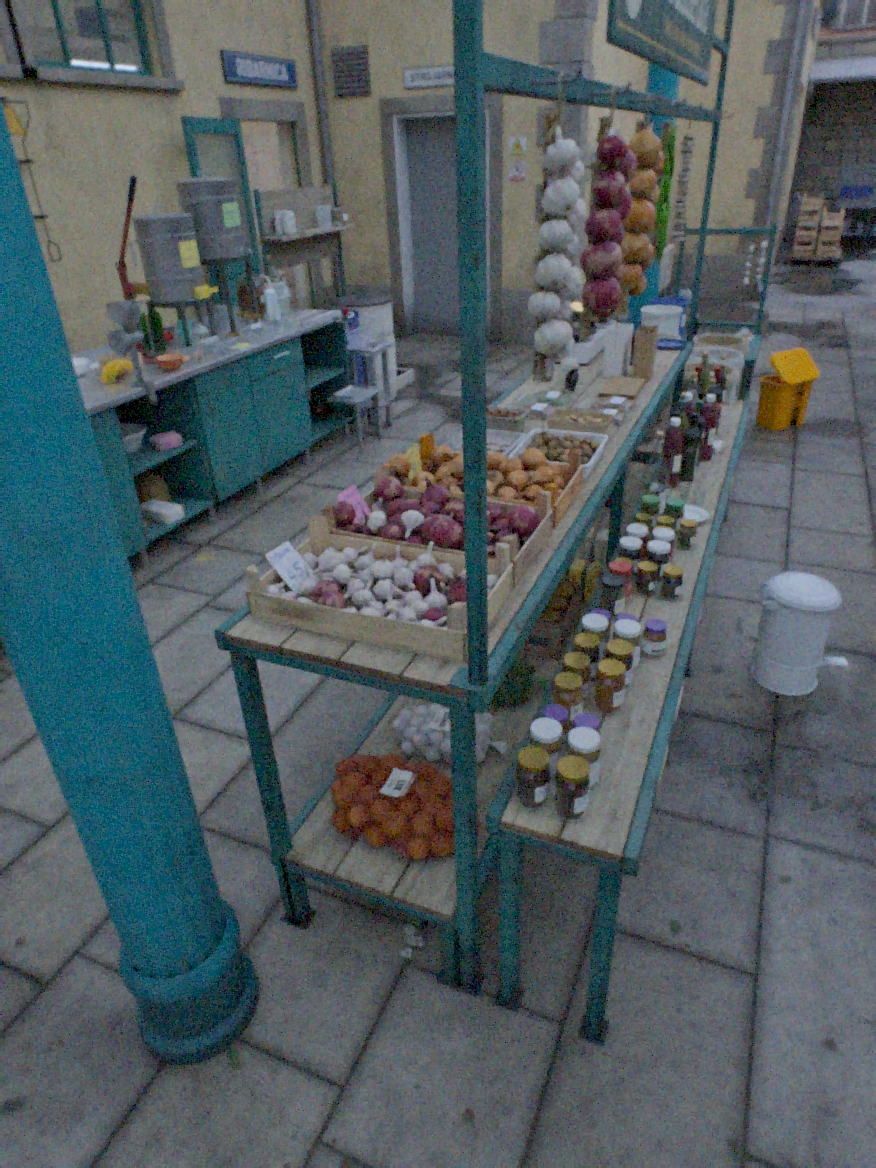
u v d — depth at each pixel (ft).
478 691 4.502
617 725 5.735
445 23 22.367
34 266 3.281
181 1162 5.086
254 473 14.615
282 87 23.094
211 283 20.533
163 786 4.623
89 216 17.600
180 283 13.534
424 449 7.515
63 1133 5.263
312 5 23.253
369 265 26.854
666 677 6.229
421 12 22.479
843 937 6.347
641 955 6.269
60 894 6.992
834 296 31.755
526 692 7.751
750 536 12.819
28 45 15.504
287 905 6.567
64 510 3.636
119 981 6.228
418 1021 5.856
